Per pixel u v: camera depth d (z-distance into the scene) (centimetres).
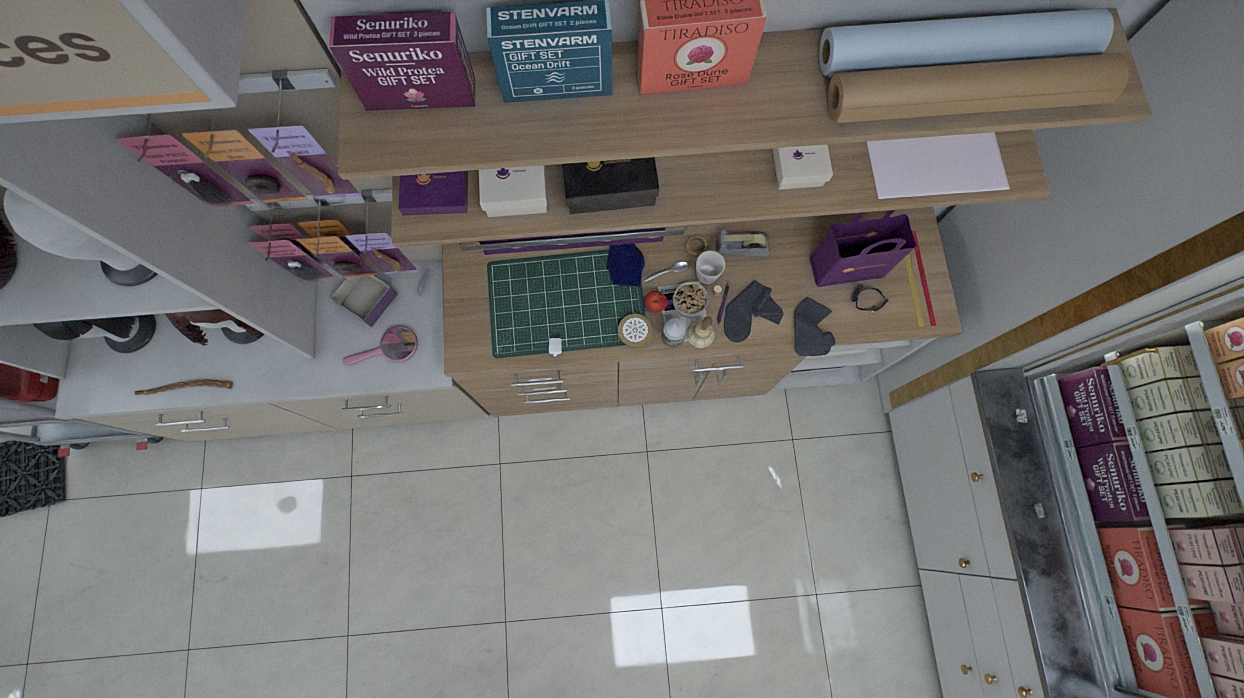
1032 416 198.9
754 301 196.6
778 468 273.8
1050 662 181.0
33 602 259.9
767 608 259.5
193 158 131.5
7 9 72.1
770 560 264.2
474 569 263.2
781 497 270.7
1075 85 117.0
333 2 112.8
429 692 251.5
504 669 253.6
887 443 276.5
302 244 170.6
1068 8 128.8
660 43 111.5
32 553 264.7
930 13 127.0
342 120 122.7
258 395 205.5
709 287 199.1
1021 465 195.1
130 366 207.9
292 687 251.9
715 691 251.7
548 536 266.6
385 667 253.8
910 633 257.1
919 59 120.1
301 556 264.5
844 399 281.4
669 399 263.9
